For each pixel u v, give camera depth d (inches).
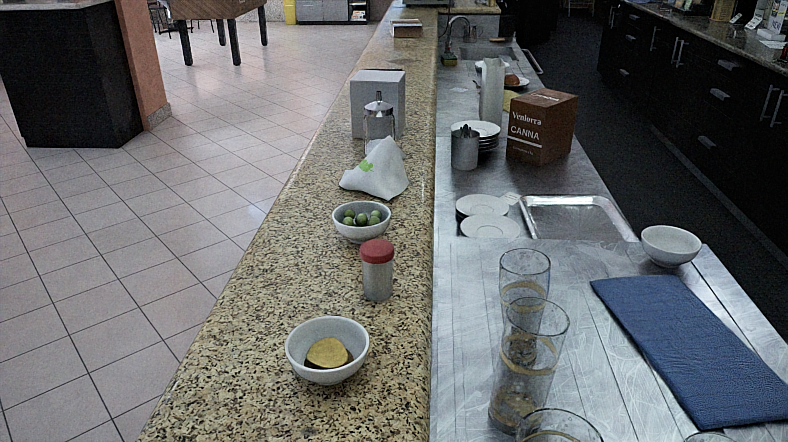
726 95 114.47
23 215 132.48
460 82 91.48
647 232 36.48
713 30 127.51
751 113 105.87
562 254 37.07
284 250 33.52
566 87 204.62
